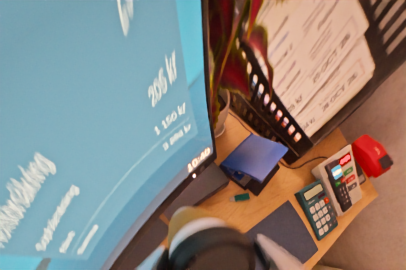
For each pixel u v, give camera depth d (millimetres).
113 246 250
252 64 248
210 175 361
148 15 83
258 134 371
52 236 132
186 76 112
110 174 143
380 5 287
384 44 276
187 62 107
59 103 77
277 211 409
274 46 275
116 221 213
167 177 226
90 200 147
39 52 68
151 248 417
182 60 104
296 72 279
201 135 195
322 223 394
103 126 97
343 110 302
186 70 109
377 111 335
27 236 109
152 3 82
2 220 92
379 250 533
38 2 64
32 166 84
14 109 71
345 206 361
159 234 412
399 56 274
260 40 196
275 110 269
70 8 68
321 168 342
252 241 423
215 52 189
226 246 92
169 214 376
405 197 386
